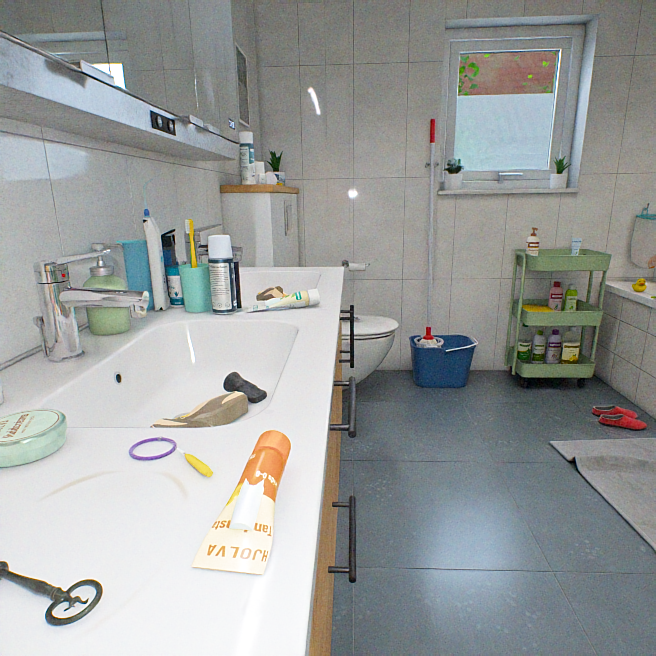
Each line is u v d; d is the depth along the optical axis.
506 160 2.811
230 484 0.400
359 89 2.587
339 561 1.450
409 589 1.343
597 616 1.247
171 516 0.361
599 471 1.877
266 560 0.311
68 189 0.858
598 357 2.854
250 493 0.348
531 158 2.802
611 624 1.223
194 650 0.254
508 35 2.601
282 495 0.384
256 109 2.557
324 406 0.546
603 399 2.554
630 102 2.541
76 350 0.723
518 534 1.552
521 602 1.294
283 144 2.685
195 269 0.978
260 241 1.903
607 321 2.753
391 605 1.291
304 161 2.705
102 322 0.837
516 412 2.419
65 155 0.850
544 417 2.360
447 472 1.906
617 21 2.439
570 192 2.686
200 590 0.292
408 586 1.353
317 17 2.500
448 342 2.882
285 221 2.246
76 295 0.690
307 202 2.768
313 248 2.841
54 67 0.591
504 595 1.317
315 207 2.773
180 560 0.317
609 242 2.748
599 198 2.683
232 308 0.990
